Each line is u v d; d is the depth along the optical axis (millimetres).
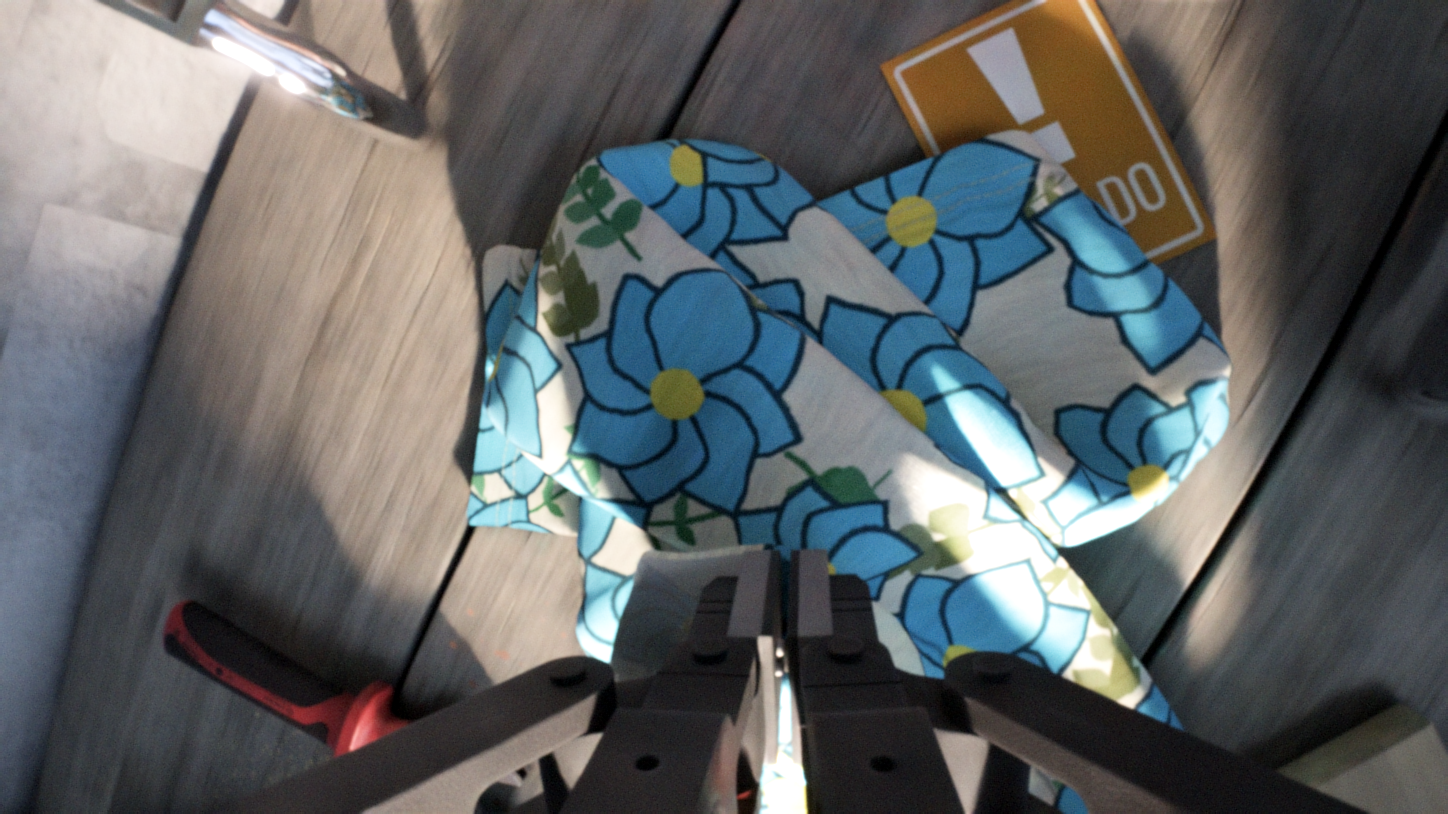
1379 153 192
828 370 191
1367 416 196
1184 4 202
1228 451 206
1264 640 205
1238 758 71
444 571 268
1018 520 190
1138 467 188
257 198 280
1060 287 201
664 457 206
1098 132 210
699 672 98
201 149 282
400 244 265
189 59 257
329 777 78
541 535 257
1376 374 195
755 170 208
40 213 234
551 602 257
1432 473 192
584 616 219
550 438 216
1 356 245
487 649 264
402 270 265
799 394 190
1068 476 184
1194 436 185
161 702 306
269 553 286
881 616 176
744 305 194
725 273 200
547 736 89
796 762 112
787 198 206
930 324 194
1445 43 185
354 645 278
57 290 253
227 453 289
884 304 197
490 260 240
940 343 191
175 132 268
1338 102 194
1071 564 218
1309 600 202
